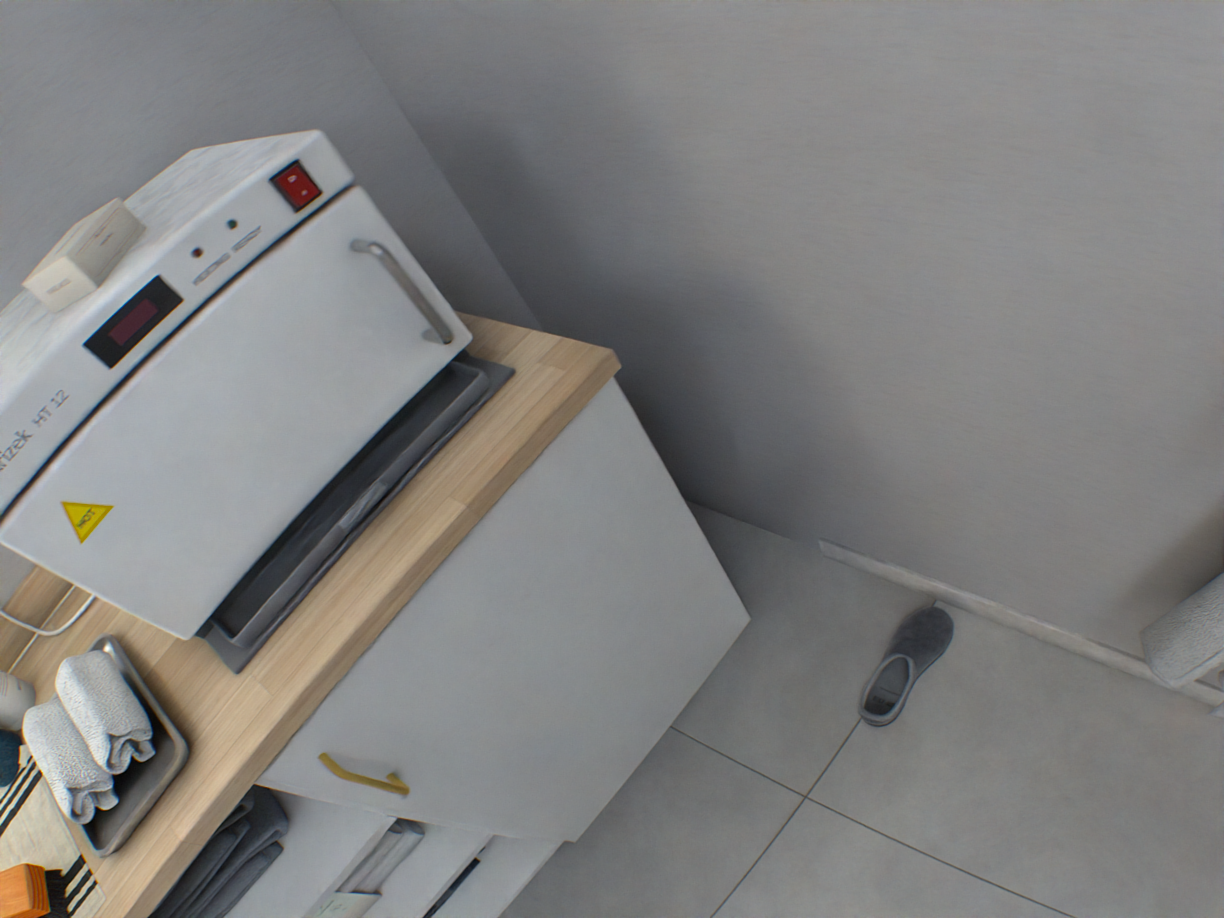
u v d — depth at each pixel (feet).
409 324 2.100
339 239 1.796
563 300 3.709
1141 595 2.972
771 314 2.858
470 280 3.616
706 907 3.580
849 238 2.241
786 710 4.206
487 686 2.526
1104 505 2.621
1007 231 1.839
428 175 3.141
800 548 4.864
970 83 1.485
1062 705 3.680
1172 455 2.152
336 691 1.961
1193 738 3.268
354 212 1.793
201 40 2.039
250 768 1.756
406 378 2.174
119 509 1.587
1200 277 1.541
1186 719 3.349
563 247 3.246
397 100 2.803
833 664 4.298
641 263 3.033
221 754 1.764
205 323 1.601
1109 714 3.546
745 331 3.069
